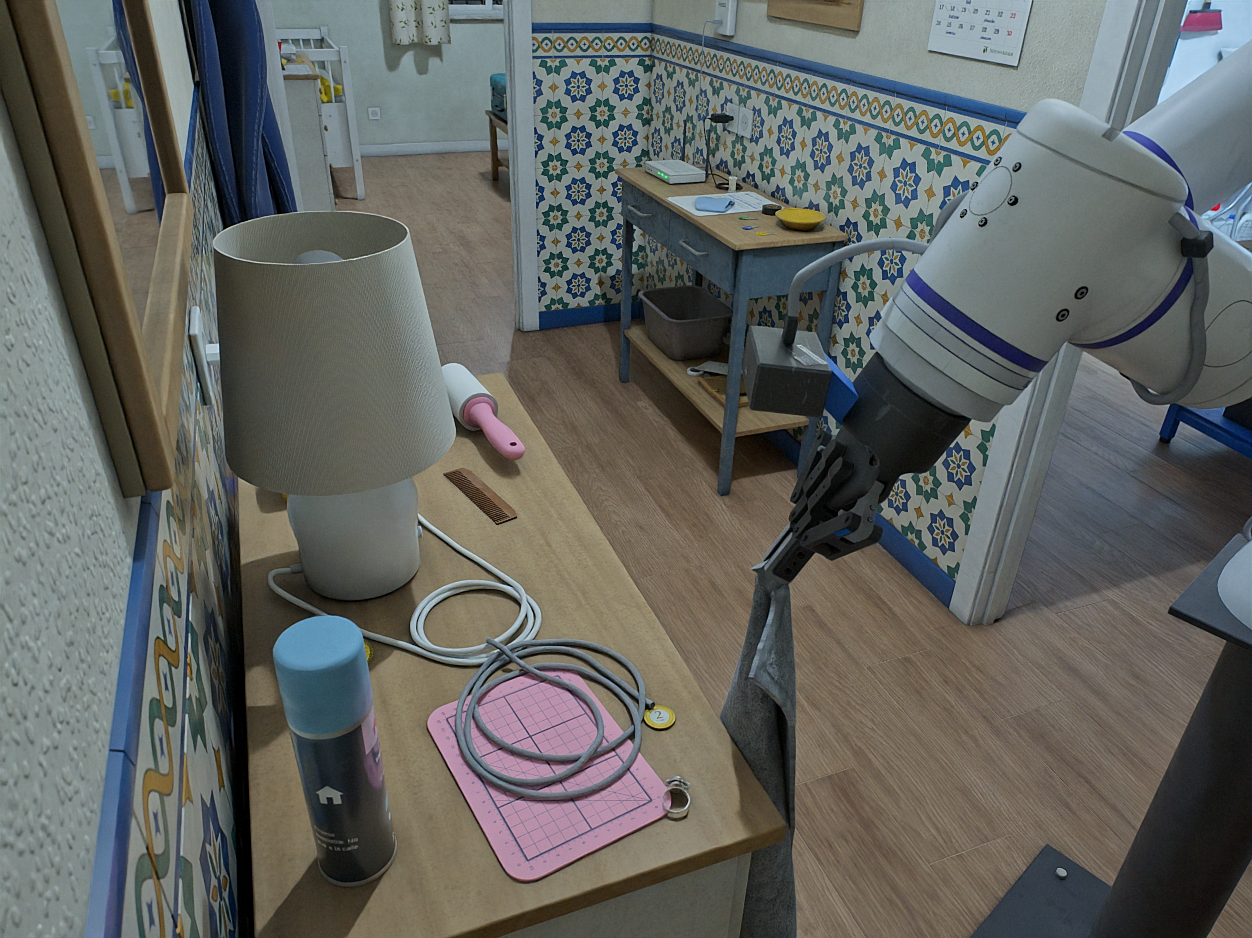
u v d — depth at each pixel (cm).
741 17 289.9
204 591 72.8
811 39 256.6
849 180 250.6
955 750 197.2
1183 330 53.7
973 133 204.6
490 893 60.3
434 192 596.9
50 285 41.1
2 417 31.4
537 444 113.1
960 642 227.8
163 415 50.2
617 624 84.1
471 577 89.5
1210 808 119.4
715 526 269.2
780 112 277.5
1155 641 230.4
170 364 56.8
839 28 243.9
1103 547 266.0
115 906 32.4
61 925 28.6
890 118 230.3
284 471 73.6
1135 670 220.9
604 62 353.5
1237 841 119.9
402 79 667.5
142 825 40.4
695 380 304.7
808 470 66.4
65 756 31.8
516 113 349.6
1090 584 250.3
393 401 74.2
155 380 54.1
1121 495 291.8
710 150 324.3
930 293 53.7
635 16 349.5
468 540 94.9
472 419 113.3
